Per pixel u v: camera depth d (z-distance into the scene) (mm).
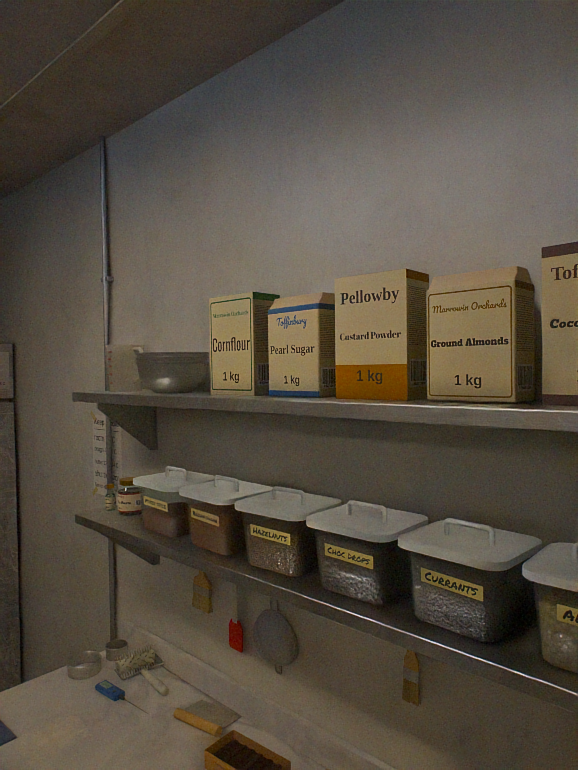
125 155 1945
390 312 1041
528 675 803
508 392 895
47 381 2420
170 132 1761
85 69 1564
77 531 2264
